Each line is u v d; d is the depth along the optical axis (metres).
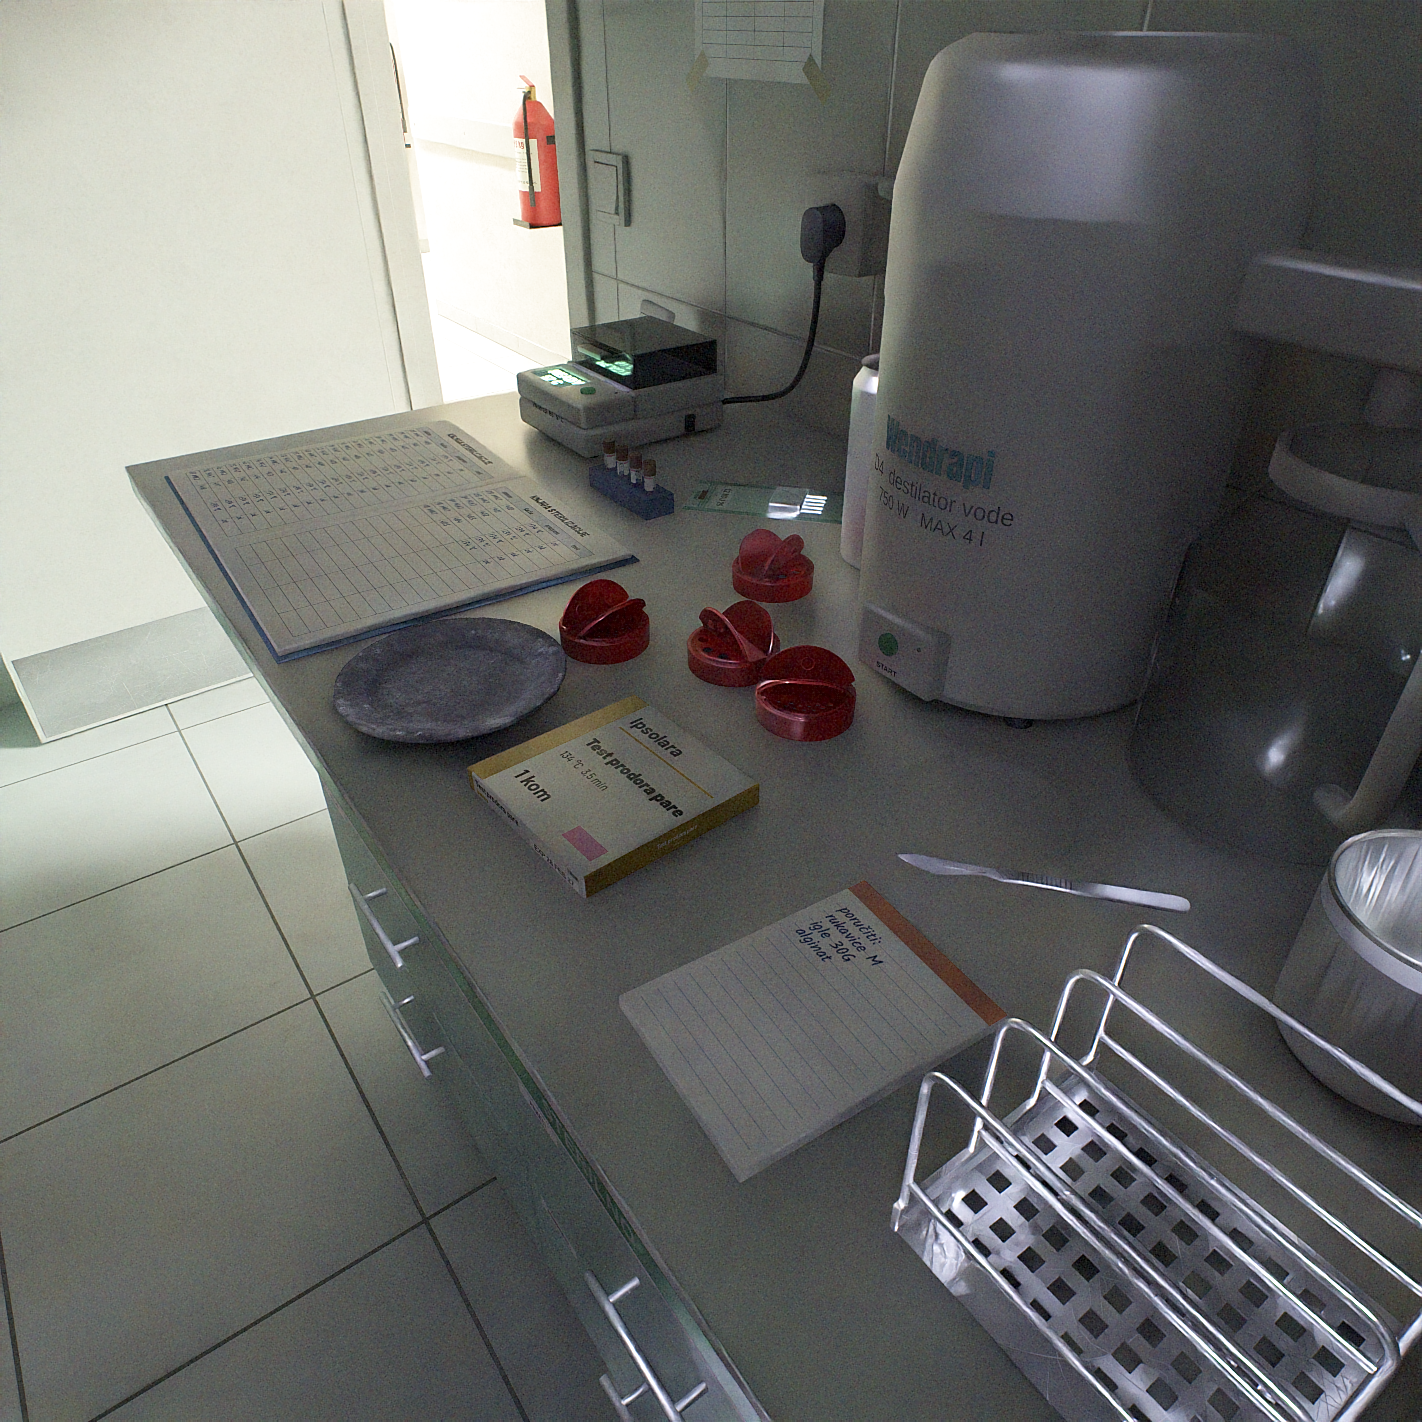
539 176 3.764
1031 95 0.492
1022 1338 0.359
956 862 0.563
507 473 1.020
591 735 0.637
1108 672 0.646
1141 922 0.529
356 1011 1.595
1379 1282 0.379
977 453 0.583
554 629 0.779
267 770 2.100
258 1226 1.312
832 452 1.095
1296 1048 0.453
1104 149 0.485
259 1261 1.275
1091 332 0.525
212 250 1.946
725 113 1.108
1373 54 0.624
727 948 0.503
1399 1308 0.372
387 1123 1.434
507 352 4.687
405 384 2.343
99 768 2.104
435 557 0.862
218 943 1.710
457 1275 1.262
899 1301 0.373
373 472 1.021
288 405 2.159
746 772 0.633
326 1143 1.408
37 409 1.888
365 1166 1.381
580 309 1.487
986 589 0.621
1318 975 0.434
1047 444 0.562
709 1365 0.377
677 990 0.481
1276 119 0.488
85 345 1.889
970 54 0.519
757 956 0.499
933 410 0.592
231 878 1.838
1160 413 0.549
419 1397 1.151
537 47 3.726
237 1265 1.271
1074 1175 0.414
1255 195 0.497
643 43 1.181
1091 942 0.518
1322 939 0.430
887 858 0.569
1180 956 0.510
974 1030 0.463
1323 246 0.681
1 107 1.671
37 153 1.724
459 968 0.510
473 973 0.500
